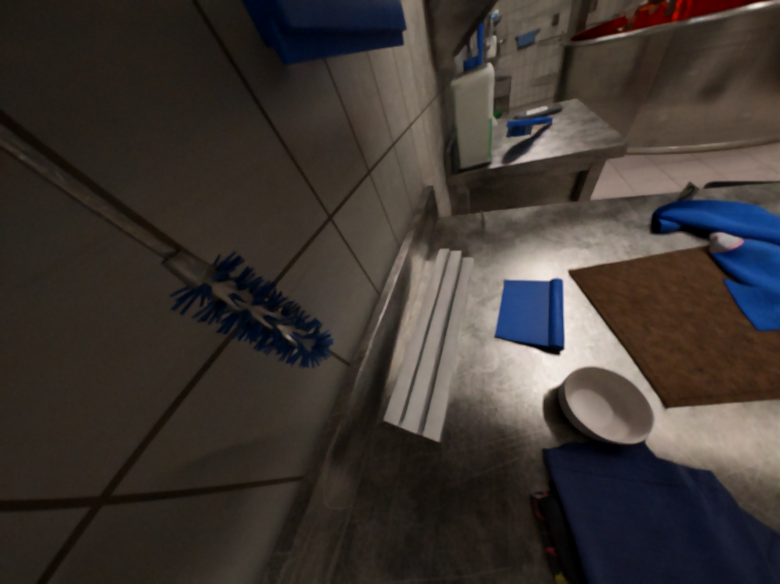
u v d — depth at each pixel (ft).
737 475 0.535
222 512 0.425
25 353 0.223
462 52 3.571
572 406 0.757
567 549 0.526
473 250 1.503
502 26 10.947
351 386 0.760
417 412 0.808
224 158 0.413
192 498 0.377
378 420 0.941
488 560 0.591
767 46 3.816
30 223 0.224
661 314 0.853
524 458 0.716
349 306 0.829
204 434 0.397
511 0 10.156
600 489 0.573
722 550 0.430
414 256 1.322
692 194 1.115
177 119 0.343
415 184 1.504
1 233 0.206
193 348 0.379
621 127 6.179
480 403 0.870
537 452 0.715
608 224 1.272
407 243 1.256
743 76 4.248
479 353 1.009
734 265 0.859
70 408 0.253
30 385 0.226
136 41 0.290
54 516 0.236
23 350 0.222
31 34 0.209
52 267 0.240
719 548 0.434
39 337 0.232
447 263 1.354
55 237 0.241
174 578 0.346
